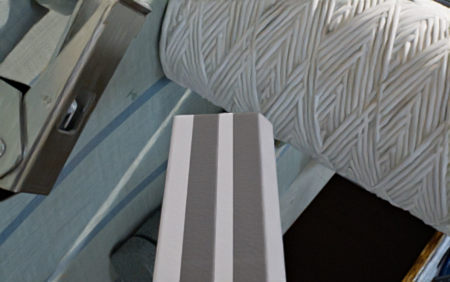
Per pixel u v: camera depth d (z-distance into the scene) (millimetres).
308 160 554
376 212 2259
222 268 107
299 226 2480
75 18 235
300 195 585
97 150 318
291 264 2611
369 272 2421
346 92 284
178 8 306
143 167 358
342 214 2342
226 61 302
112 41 235
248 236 112
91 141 310
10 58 246
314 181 598
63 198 313
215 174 127
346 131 287
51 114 230
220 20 299
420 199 285
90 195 330
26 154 230
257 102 303
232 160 130
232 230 114
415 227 2208
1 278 301
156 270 107
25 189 234
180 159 131
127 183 352
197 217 117
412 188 284
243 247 110
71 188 315
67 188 312
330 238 2432
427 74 277
